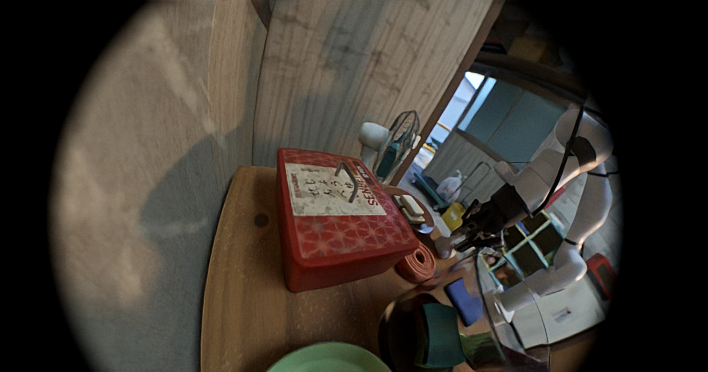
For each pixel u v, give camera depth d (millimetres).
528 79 804
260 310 160
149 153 78
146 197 82
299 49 410
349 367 133
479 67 1334
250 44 239
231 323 138
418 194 1982
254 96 468
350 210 194
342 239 158
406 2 294
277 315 164
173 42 56
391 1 295
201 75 118
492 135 1394
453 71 529
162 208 105
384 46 441
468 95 6483
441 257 318
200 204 194
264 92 501
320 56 446
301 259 129
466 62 484
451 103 6480
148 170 81
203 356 104
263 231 235
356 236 167
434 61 493
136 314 60
